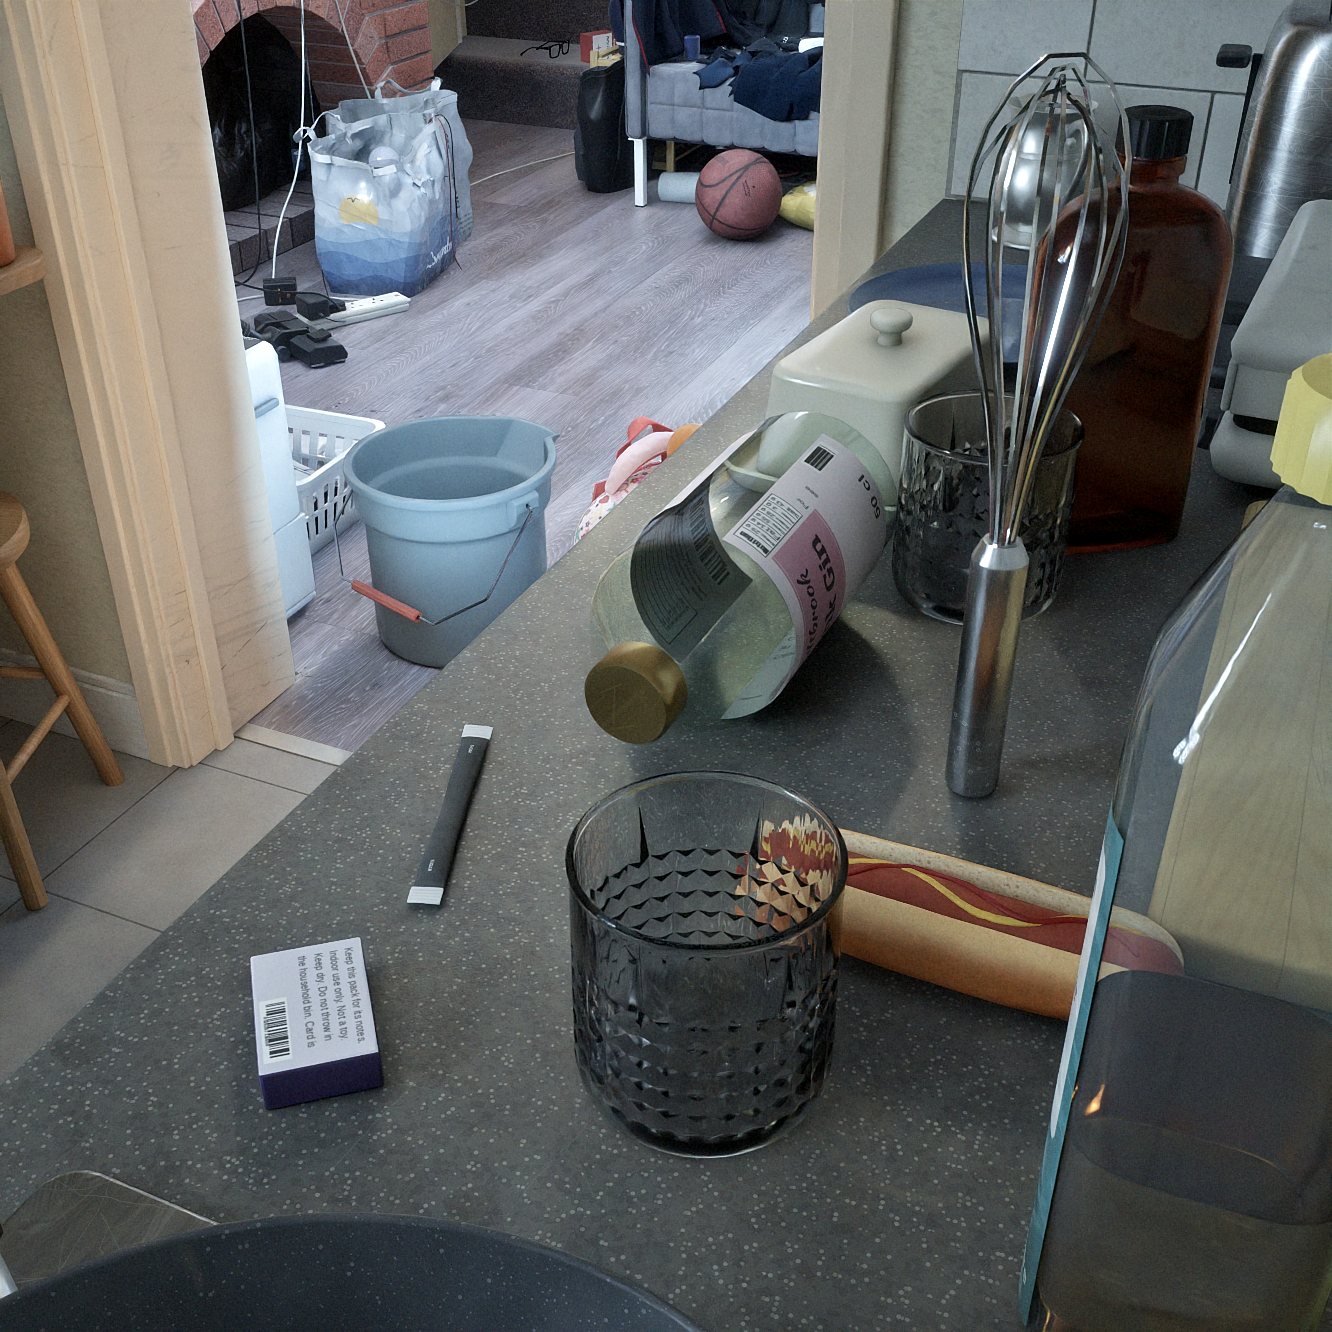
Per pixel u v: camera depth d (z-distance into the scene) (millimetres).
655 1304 317
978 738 592
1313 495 264
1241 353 788
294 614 2541
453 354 3538
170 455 1973
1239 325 866
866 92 1309
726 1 4569
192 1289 332
